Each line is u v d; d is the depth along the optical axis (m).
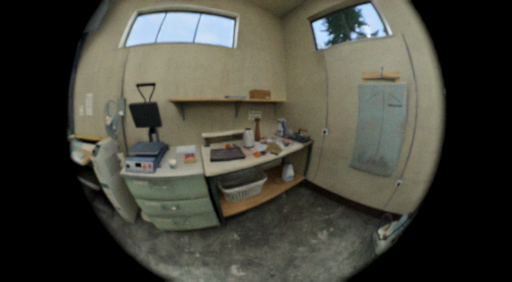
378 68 0.568
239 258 0.342
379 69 0.559
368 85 0.684
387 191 0.326
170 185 0.508
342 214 0.654
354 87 0.867
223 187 1.196
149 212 0.339
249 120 1.509
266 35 1.576
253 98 1.340
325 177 1.151
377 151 0.576
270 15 1.600
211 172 0.658
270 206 1.102
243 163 0.814
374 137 0.631
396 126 0.407
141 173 0.392
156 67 0.830
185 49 0.991
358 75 0.802
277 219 0.868
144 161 0.445
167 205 0.462
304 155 1.515
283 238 0.581
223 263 0.254
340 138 1.037
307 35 1.314
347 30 0.834
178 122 1.033
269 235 0.642
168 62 0.905
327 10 0.921
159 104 0.899
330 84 1.141
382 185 0.422
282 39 1.771
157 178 0.444
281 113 1.821
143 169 0.413
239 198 1.017
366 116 0.727
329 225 0.582
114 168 0.326
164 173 0.502
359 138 0.788
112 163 0.320
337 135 1.076
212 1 1.024
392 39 0.292
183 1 0.791
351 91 0.906
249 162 0.833
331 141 1.144
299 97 1.603
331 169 1.094
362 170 0.691
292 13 1.455
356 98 0.858
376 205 0.371
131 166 0.357
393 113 0.445
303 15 1.271
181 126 1.053
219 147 1.126
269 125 1.700
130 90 0.660
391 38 0.299
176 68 0.969
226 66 1.289
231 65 1.322
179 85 1.013
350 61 0.856
